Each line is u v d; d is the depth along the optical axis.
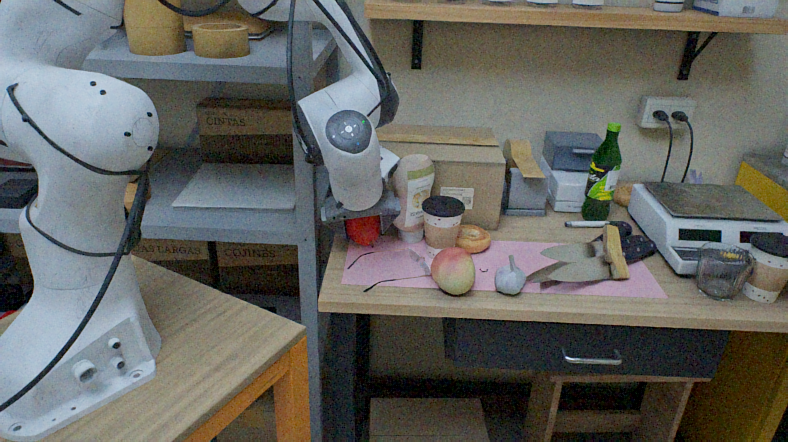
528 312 0.979
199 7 1.366
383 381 1.801
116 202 0.662
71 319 0.675
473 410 1.611
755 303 1.021
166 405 0.698
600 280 1.070
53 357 0.659
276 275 1.498
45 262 0.653
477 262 1.114
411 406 1.616
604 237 1.081
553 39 1.378
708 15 1.219
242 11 1.368
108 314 0.699
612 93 1.432
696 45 1.370
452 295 1.008
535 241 1.202
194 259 1.482
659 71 1.406
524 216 1.309
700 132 1.471
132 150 0.591
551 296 1.017
